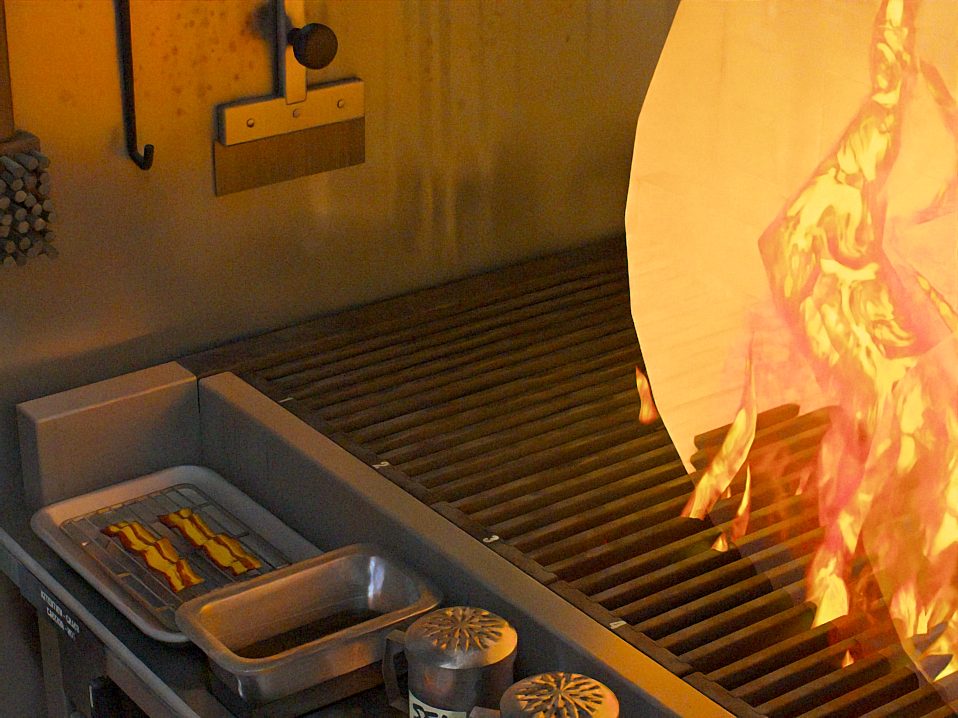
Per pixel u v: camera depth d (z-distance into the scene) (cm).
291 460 161.2
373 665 144.6
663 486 155.4
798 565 144.8
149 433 170.8
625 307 186.4
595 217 202.0
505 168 193.1
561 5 190.4
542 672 131.1
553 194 197.8
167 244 173.9
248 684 139.2
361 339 180.6
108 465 169.4
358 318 182.4
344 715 142.9
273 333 179.4
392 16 179.6
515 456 161.1
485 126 189.9
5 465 171.8
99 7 162.6
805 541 147.9
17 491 173.4
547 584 143.1
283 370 174.5
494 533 149.1
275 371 174.1
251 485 168.2
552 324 184.7
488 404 168.2
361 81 178.5
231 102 172.9
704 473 149.1
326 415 167.0
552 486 155.4
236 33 170.9
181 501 170.5
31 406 166.4
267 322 182.8
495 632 135.2
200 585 155.2
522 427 164.4
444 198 190.0
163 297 175.5
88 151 166.4
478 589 142.8
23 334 168.6
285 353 176.3
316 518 160.2
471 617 136.5
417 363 176.8
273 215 179.3
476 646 133.7
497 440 162.7
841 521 129.9
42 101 162.5
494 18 186.3
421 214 189.0
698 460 159.6
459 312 186.3
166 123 169.8
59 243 167.7
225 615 145.0
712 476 148.9
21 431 167.0
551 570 144.1
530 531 149.2
